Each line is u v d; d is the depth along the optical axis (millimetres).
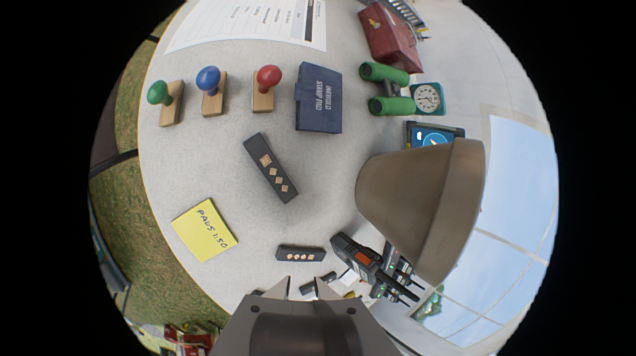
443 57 215
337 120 191
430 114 299
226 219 156
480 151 76
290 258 215
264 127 155
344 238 262
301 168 200
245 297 66
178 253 115
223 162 138
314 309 67
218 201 145
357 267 211
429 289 559
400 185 164
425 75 341
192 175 118
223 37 65
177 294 527
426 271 117
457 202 87
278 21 90
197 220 127
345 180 253
